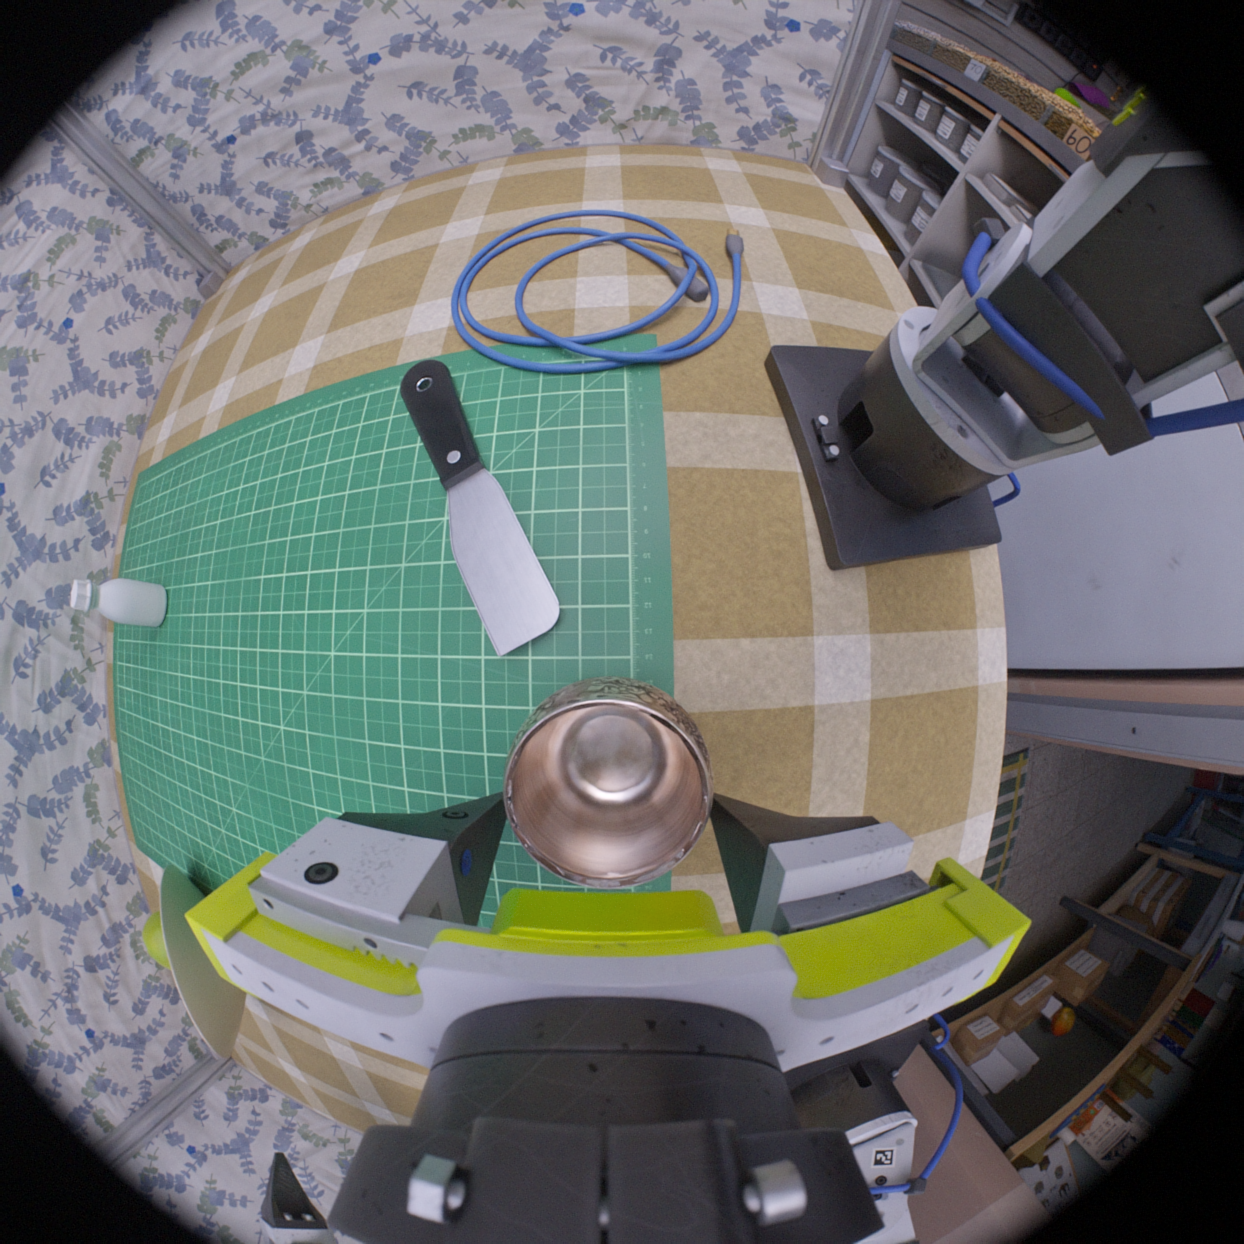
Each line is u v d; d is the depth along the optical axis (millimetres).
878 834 76
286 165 166
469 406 209
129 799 195
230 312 251
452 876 79
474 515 192
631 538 197
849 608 192
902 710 185
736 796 185
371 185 245
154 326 200
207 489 218
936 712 183
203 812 191
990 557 190
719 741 188
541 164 246
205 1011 86
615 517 198
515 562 188
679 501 201
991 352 76
